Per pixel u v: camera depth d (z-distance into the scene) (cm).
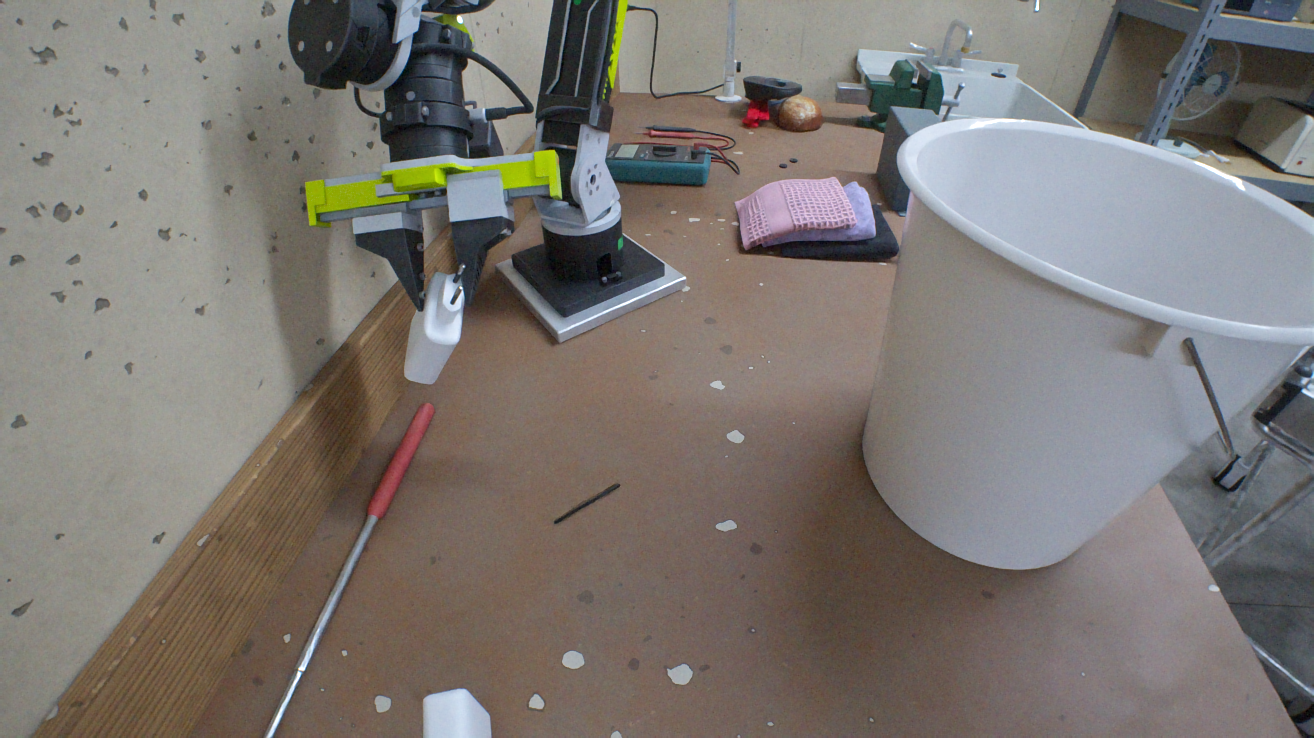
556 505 44.9
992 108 178.1
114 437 27.5
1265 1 122.7
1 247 21.4
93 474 26.4
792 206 73.9
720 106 125.8
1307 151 142.8
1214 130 177.5
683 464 48.1
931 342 33.4
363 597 38.3
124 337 27.8
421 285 39.5
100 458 26.8
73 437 25.3
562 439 50.3
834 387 55.1
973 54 172.8
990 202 43.8
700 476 47.1
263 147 36.4
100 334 26.4
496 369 57.5
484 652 35.6
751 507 44.6
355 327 49.4
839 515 43.8
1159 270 38.6
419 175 35.2
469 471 47.5
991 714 31.8
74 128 23.9
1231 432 161.6
